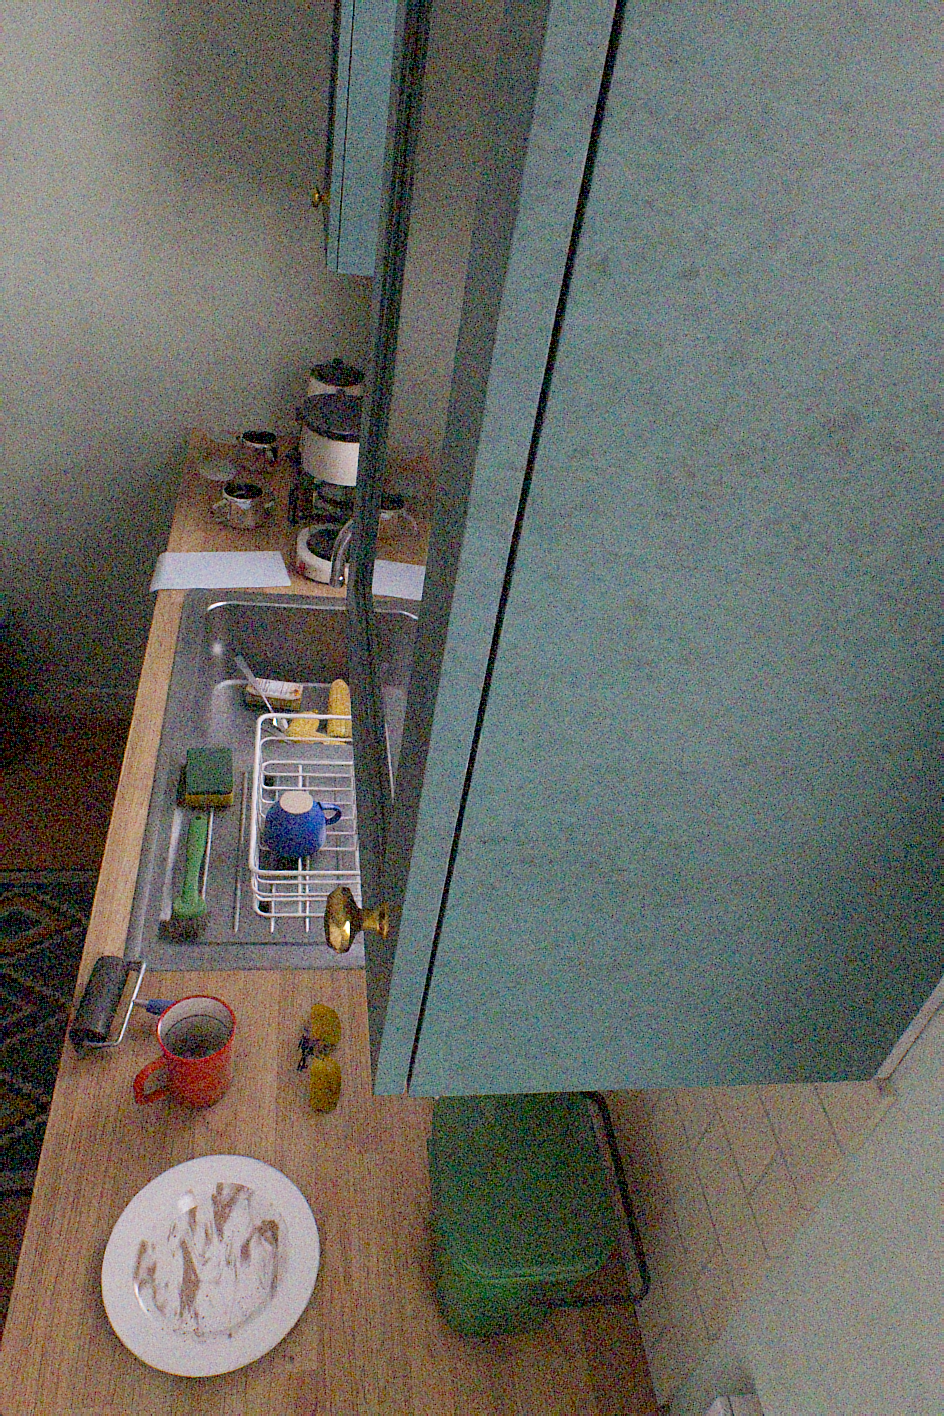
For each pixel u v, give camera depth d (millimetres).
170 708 1596
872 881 500
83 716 2896
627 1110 1047
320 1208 1026
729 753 432
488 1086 572
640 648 390
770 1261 753
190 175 2095
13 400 2333
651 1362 956
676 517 356
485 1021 532
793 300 313
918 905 517
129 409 2380
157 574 1899
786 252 304
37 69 1950
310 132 2074
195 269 2208
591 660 391
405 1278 985
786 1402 734
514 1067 564
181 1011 1090
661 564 368
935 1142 583
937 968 555
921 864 496
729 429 338
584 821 447
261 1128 1083
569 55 266
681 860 471
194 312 2263
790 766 442
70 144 2034
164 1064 1040
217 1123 1080
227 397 2391
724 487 351
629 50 266
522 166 282
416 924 478
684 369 323
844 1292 667
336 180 1713
